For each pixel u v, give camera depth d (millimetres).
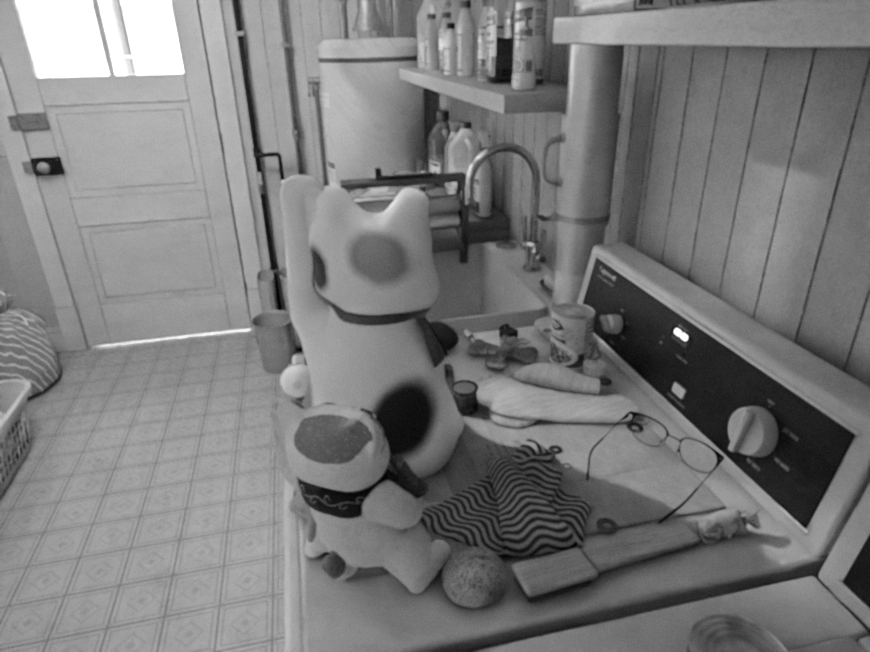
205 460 2377
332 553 651
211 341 3314
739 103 961
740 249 996
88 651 1646
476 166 1598
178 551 1958
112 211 3012
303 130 3069
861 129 763
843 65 777
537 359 1164
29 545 1997
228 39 2833
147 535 2024
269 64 2913
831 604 659
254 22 2827
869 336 784
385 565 658
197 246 3177
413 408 791
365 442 575
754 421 787
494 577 662
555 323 1113
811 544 724
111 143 2891
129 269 3149
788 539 743
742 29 612
